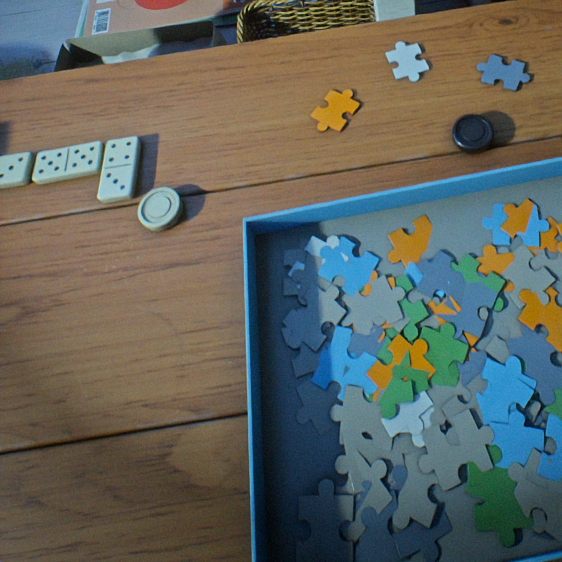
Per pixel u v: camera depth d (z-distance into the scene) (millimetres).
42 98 496
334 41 506
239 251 401
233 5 987
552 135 435
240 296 383
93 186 441
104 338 375
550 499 292
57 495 327
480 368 330
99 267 403
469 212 386
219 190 433
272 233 389
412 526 291
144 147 458
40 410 353
